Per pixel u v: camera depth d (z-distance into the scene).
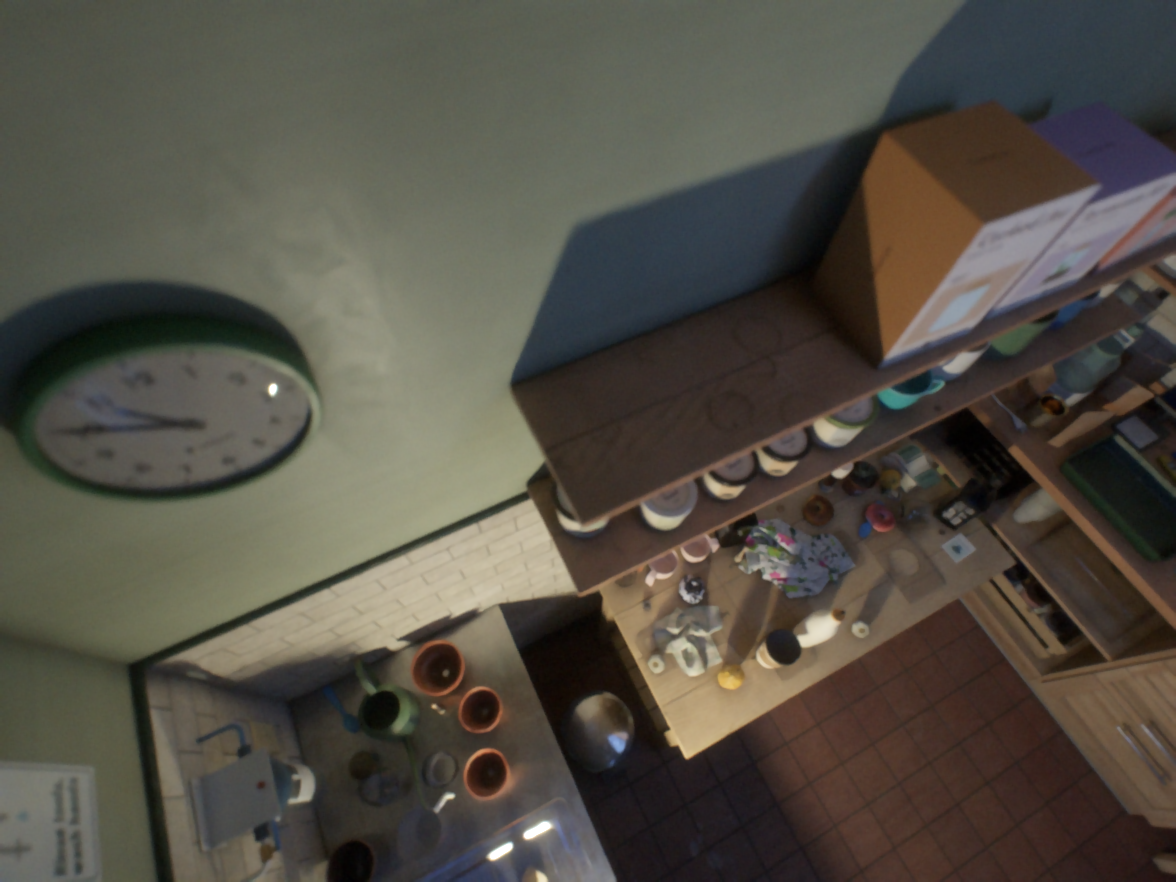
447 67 0.472
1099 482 1.953
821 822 2.247
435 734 1.555
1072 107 0.960
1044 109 0.927
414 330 0.689
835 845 2.212
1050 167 0.701
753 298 0.951
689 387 0.866
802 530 1.873
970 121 0.741
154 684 1.058
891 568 1.816
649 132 0.614
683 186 0.700
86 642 0.903
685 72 0.576
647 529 1.120
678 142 0.643
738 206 0.777
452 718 1.574
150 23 0.369
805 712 2.430
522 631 2.155
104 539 0.735
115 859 0.817
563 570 1.764
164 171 0.439
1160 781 2.040
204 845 0.999
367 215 0.544
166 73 0.393
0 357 0.494
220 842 1.018
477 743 1.547
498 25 0.464
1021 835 2.239
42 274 0.458
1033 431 2.045
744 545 1.842
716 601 1.756
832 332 0.921
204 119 0.424
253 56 0.408
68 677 0.873
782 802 2.276
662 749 2.354
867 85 0.704
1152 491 1.938
